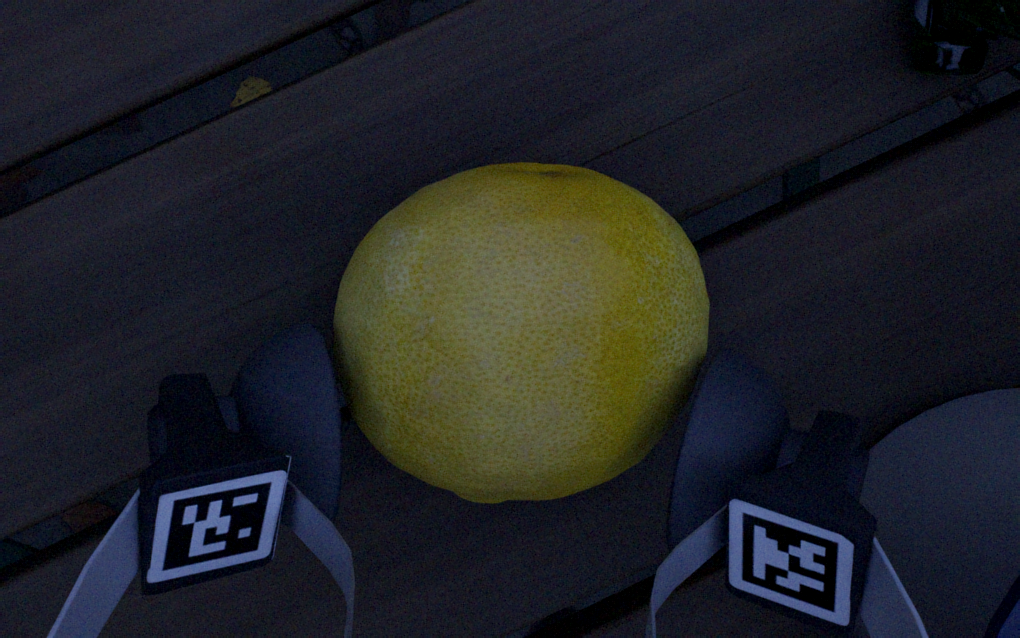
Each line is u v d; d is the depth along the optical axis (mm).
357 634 275
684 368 224
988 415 263
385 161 259
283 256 260
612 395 214
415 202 223
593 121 263
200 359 261
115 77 250
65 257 255
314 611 273
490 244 209
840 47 267
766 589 197
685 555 190
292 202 258
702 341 227
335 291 262
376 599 274
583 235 211
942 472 250
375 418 224
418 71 257
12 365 257
